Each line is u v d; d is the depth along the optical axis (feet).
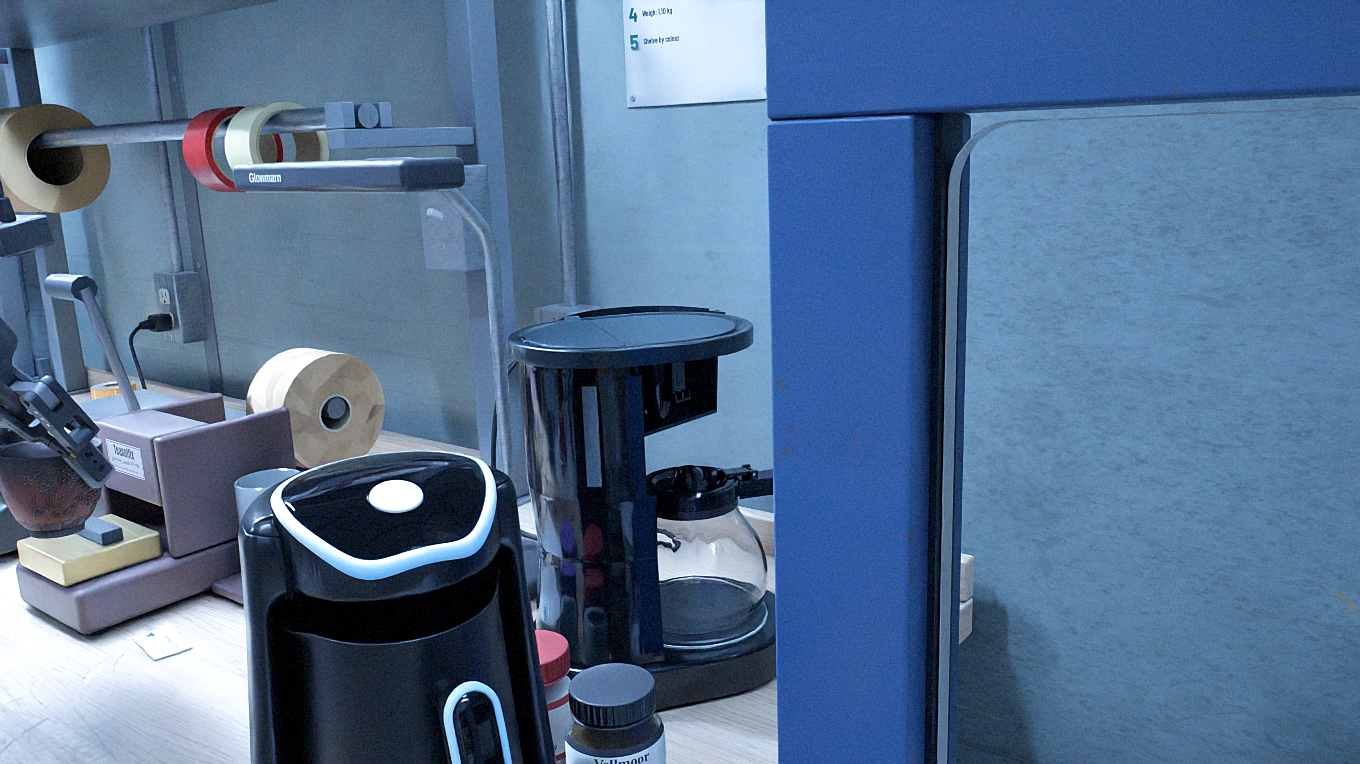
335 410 3.829
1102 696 3.104
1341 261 2.527
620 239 3.887
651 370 2.996
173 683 2.823
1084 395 2.964
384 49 4.475
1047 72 1.422
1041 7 1.410
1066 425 3.012
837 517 1.766
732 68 3.441
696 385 3.280
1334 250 2.531
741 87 3.434
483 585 1.921
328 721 1.684
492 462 3.815
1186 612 2.910
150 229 5.992
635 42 3.657
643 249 3.830
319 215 4.986
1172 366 2.807
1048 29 1.410
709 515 2.670
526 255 4.199
